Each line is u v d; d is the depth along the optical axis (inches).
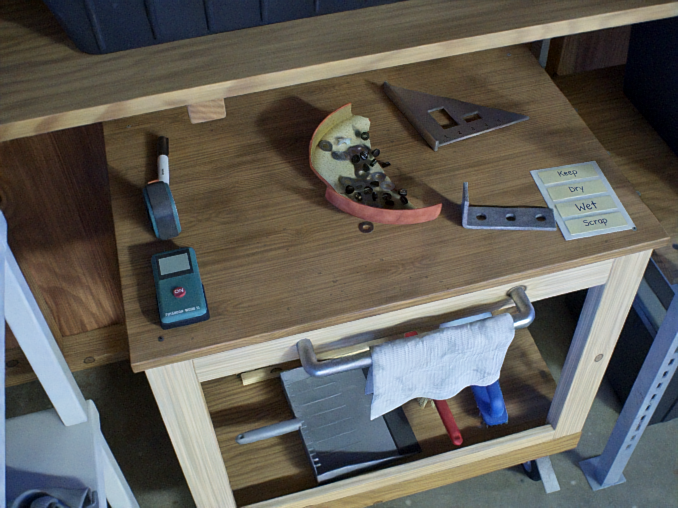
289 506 58.39
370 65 31.48
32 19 33.59
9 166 62.22
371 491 60.09
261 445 62.80
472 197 48.06
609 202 47.35
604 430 71.55
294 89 55.54
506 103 53.95
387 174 49.58
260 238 46.28
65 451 46.22
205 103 32.02
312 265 44.82
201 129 52.94
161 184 45.37
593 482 68.11
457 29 32.16
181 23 31.17
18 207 65.36
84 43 30.78
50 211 66.59
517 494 67.78
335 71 31.24
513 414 64.03
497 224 46.18
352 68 31.36
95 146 63.11
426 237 46.00
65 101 29.71
